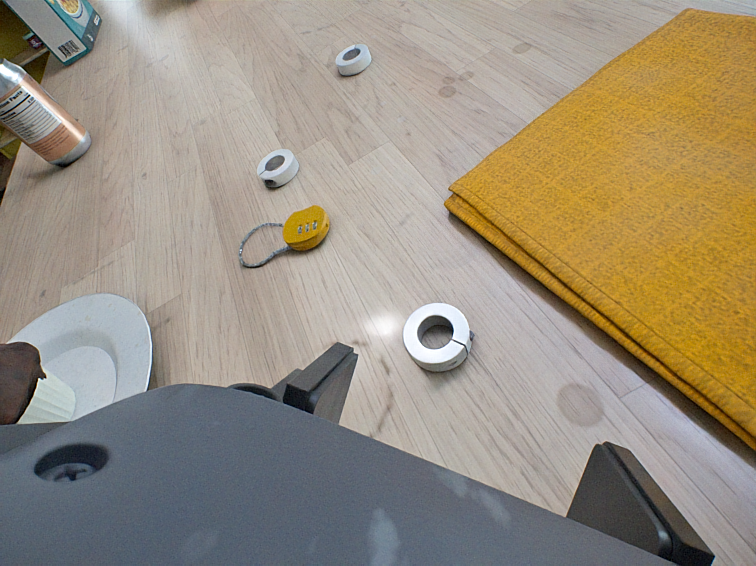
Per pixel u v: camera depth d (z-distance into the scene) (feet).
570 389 0.645
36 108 1.642
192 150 1.501
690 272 0.634
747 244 0.631
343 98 1.339
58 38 2.623
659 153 0.770
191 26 2.293
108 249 1.333
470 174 0.920
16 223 1.682
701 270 0.630
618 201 0.738
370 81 1.338
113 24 2.932
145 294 1.141
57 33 2.603
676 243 0.665
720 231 0.655
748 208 0.662
